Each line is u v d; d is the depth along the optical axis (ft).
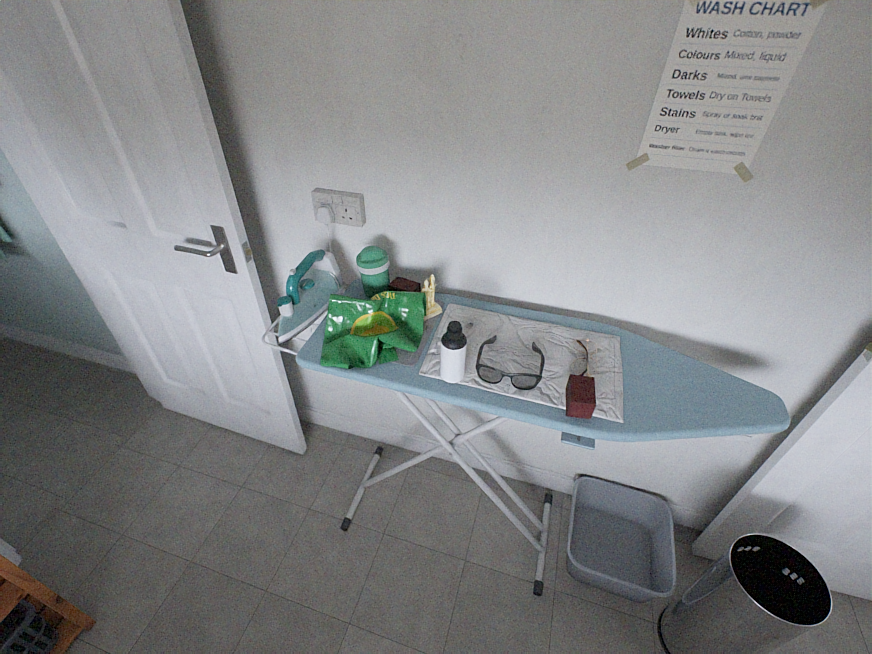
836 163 2.813
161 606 4.840
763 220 3.140
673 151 3.046
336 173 3.972
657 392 3.262
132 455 6.281
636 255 3.581
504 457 5.793
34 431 6.608
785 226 3.121
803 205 3.009
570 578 5.012
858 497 3.943
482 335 3.740
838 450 3.670
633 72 2.848
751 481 4.273
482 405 3.199
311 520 5.547
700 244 3.374
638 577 5.003
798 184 2.944
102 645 4.574
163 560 5.203
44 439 6.499
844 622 4.661
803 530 4.406
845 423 3.491
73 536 5.425
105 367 7.600
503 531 5.419
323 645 4.556
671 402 3.190
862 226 2.978
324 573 5.078
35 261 6.393
